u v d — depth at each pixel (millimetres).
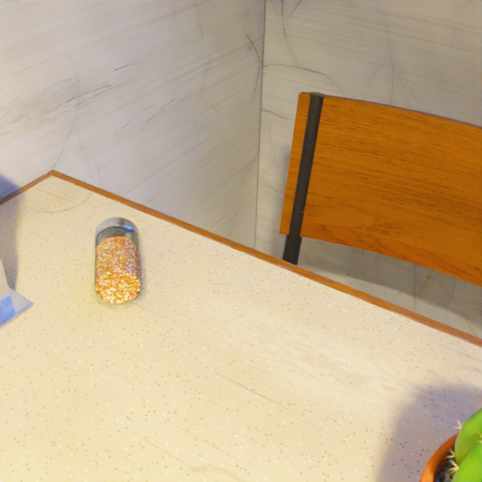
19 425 394
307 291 515
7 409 404
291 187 786
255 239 1252
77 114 698
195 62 862
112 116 752
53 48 631
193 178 964
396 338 471
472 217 712
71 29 643
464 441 252
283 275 532
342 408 415
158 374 437
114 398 417
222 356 453
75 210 606
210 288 515
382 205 759
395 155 727
